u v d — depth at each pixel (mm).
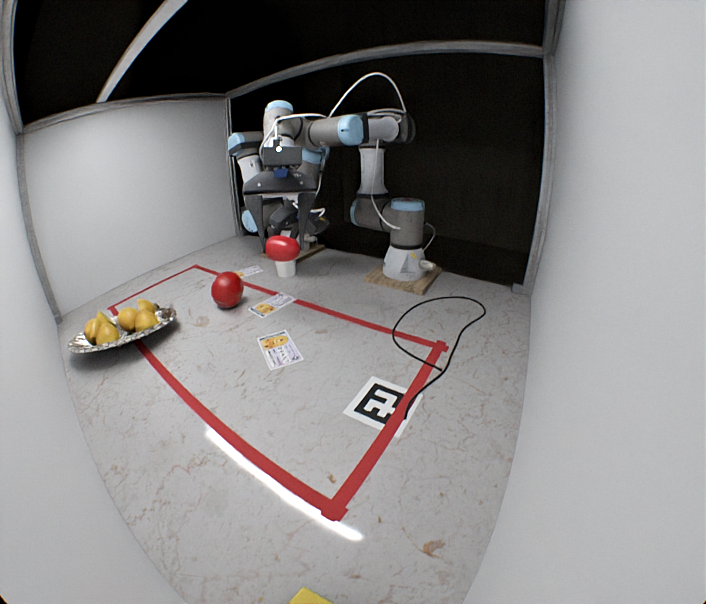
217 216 1179
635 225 121
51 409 210
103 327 460
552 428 209
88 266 714
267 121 496
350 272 867
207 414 393
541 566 91
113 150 676
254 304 704
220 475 302
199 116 931
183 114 866
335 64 719
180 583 158
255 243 1168
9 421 85
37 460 101
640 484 55
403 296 727
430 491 289
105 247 762
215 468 311
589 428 132
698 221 52
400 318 629
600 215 198
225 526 240
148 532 204
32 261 467
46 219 524
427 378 468
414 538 237
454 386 447
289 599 171
